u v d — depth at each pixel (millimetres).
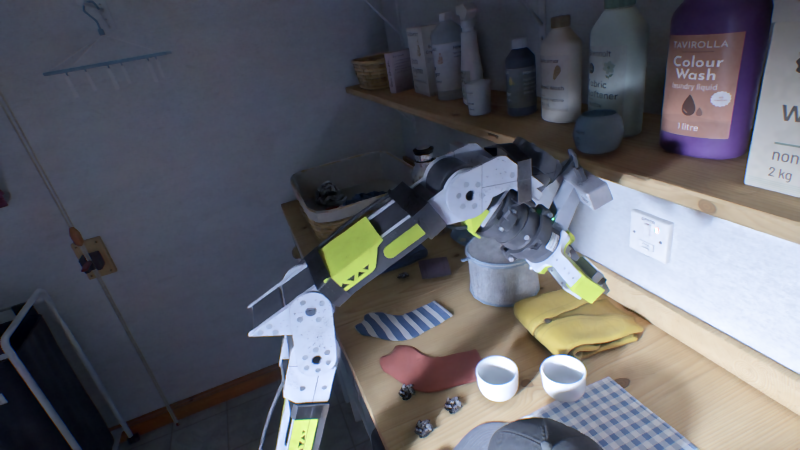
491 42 1193
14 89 1501
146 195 1757
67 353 1859
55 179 1630
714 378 788
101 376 1944
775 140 462
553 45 792
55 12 1471
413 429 795
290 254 2064
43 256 1703
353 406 1906
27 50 1479
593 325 899
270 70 1761
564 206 531
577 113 824
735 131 550
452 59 1163
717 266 775
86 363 1838
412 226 468
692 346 851
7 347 1390
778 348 721
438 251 1350
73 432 1650
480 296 1084
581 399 791
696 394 765
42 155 1591
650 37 762
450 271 1197
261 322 468
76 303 1803
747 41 507
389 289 1209
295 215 1808
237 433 2002
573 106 816
